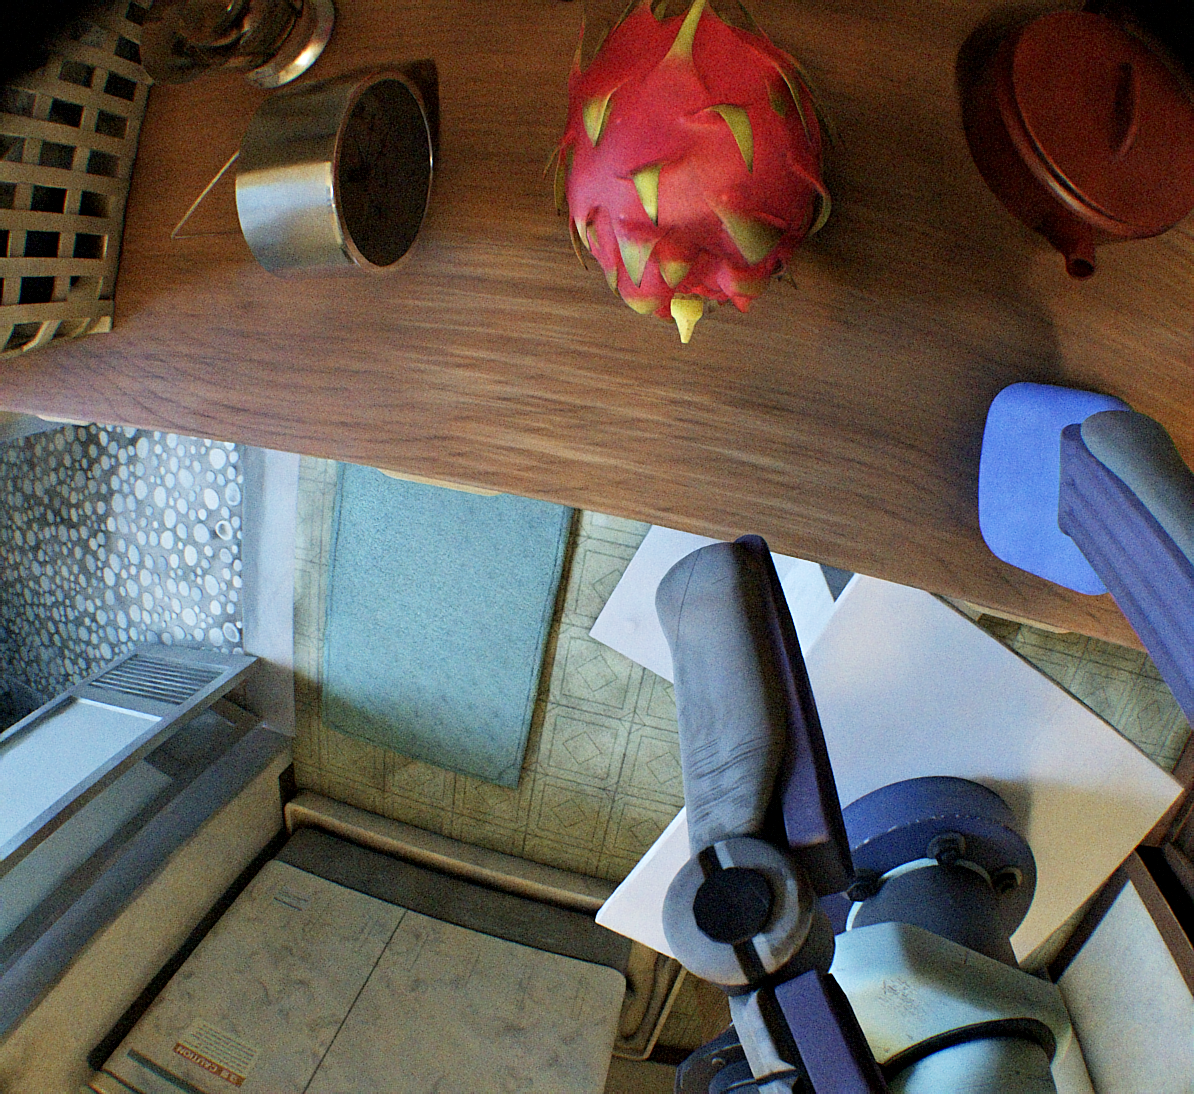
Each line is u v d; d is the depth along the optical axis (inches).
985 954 12.12
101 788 33.76
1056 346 8.78
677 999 56.96
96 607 54.18
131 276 10.82
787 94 6.30
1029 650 41.36
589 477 10.82
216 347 11.06
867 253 8.95
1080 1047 39.97
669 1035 59.08
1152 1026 32.72
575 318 10.03
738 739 2.31
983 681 15.46
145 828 38.58
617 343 10.06
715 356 9.89
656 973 50.83
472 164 9.39
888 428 9.78
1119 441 2.32
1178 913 35.89
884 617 15.41
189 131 9.63
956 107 7.78
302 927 43.50
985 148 7.37
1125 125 5.35
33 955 26.50
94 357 11.54
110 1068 27.31
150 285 10.83
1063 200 6.63
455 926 47.41
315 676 51.33
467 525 44.54
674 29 5.93
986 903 13.87
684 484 10.61
